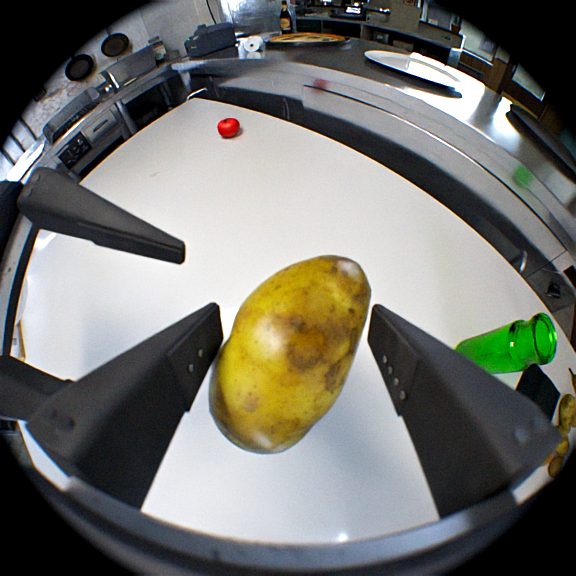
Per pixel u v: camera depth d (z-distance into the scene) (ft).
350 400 1.030
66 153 1.971
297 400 0.268
